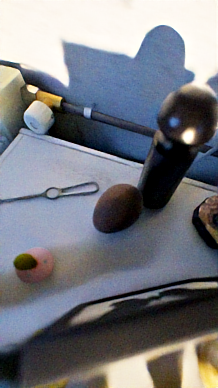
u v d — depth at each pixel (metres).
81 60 0.233
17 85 0.253
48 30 0.213
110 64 0.228
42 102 0.258
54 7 0.193
